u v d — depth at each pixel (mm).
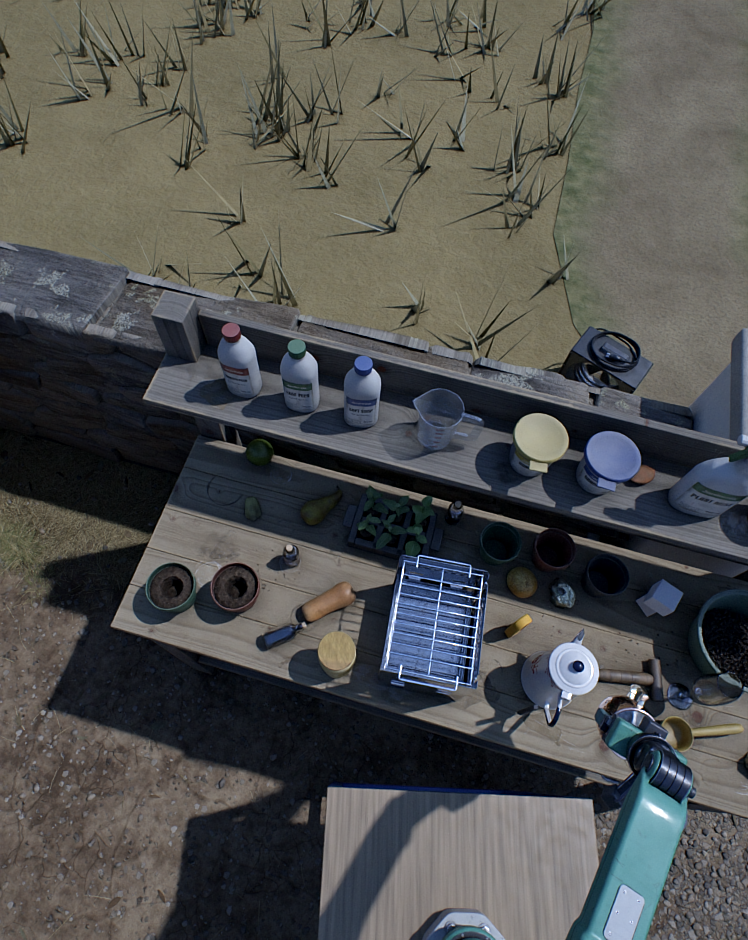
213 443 1711
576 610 1542
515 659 1486
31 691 2217
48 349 1917
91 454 2635
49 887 1968
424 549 1556
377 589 1548
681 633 1526
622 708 1089
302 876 2002
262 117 3590
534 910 1285
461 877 1306
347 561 1577
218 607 1515
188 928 1935
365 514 1628
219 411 1340
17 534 2466
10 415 2472
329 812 1350
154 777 2112
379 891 1290
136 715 2194
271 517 1622
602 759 1397
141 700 2217
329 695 1976
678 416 1702
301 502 1643
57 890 1966
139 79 3559
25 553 2432
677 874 2042
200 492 1646
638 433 1263
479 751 2182
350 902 1280
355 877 1300
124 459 2640
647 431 1249
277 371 1390
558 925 1275
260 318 1786
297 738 2180
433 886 1297
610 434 1228
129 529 2493
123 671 2257
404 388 1351
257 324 1312
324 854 1315
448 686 1265
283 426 1329
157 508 2535
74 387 2113
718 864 2058
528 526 1635
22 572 2404
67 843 2022
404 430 1335
